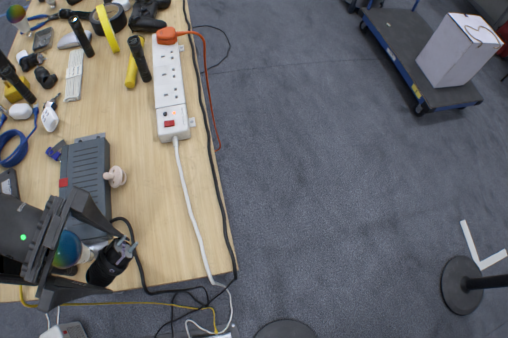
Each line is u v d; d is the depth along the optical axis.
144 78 0.612
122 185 0.521
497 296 1.217
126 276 0.454
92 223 0.270
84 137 0.558
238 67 1.759
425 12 2.263
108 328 1.110
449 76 1.444
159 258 0.471
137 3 0.693
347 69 1.813
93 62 0.651
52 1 0.725
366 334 1.152
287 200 1.410
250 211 1.378
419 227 1.378
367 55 1.893
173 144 0.541
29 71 0.638
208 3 2.048
